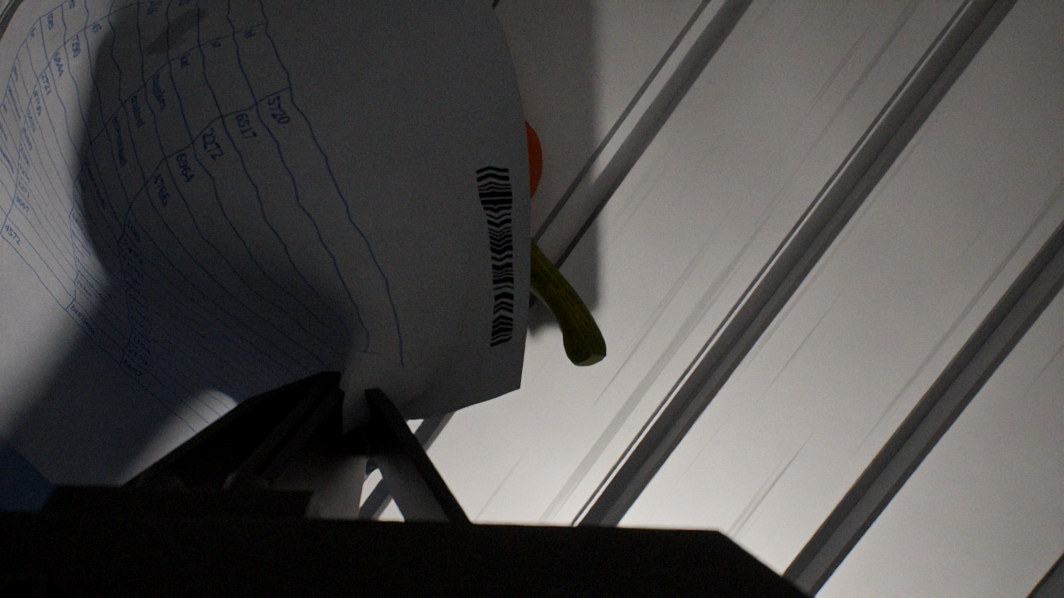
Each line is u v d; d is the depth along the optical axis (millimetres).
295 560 56
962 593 210
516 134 155
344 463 119
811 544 223
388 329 125
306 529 58
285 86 140
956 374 218
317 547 57
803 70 203
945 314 205
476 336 143
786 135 204
